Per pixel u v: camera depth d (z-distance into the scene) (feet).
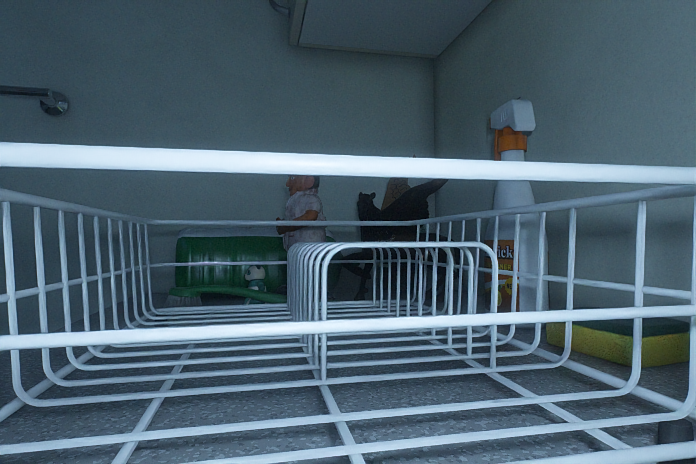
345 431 0.593
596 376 0.817
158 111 2.891
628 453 0.510
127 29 2.866
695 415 0.636
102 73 2.827
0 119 2.700
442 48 3.080
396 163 0.436
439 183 2.016
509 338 1.083
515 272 1.091
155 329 0.397
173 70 2.918
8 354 1.294
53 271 2.737
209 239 2.470
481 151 2.603
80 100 2.796
